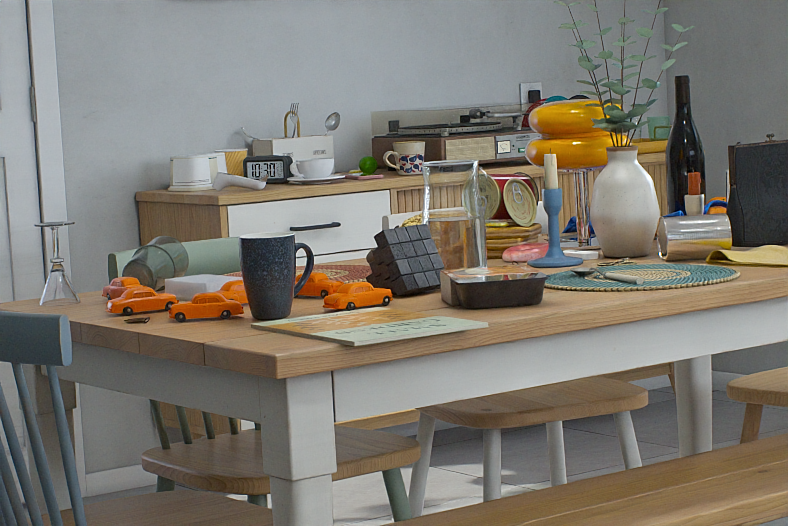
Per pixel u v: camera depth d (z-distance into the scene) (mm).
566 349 2804
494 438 3679
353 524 4742
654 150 5781
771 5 5969
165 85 5295
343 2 5619
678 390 4042
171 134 5314
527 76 6033
